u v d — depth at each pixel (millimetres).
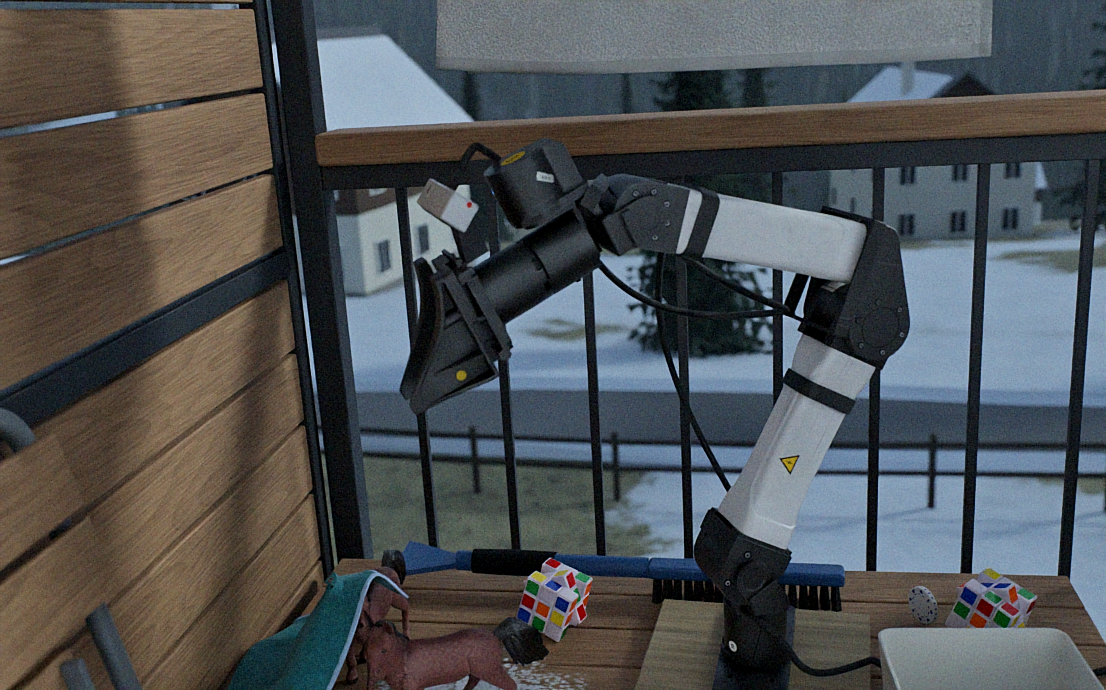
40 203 908
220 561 1210
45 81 916
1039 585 1297
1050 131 1215
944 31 1004
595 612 1303
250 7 1315
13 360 872
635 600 1324
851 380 1065
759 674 1110
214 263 1205
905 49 1012
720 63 1043
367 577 1117
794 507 1090
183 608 1129
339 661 1092
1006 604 1148
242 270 1281
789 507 1088
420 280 992
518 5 1061
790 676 1121
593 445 1442
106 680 992
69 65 949
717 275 1086
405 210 1401
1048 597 1270
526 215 955
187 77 1151
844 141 1255
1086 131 1209
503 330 958
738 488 1108
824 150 1279
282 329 1380
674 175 1317
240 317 1265
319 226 1411
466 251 956
